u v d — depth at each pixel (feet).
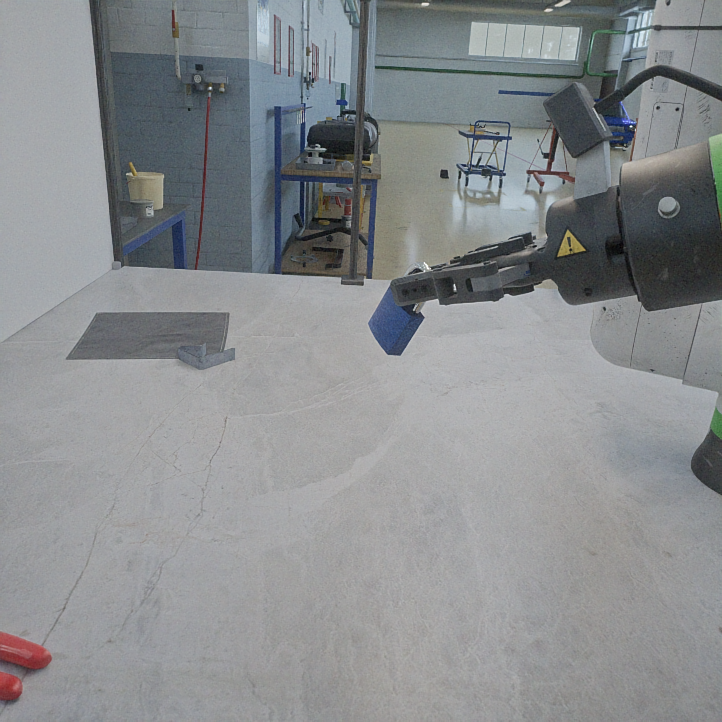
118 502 2.562
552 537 2.487
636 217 1.305
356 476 2.817
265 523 2.483
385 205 27.704
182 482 2.712
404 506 2.628
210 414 3.282
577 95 1.360
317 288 5.456
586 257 1.399
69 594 2.094
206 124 10.882
